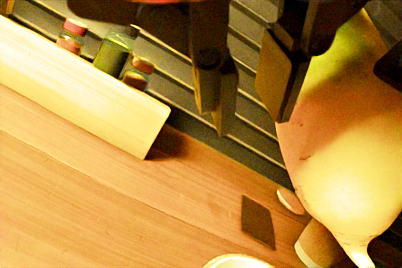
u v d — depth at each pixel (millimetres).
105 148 371
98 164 329
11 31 315
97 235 234
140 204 312
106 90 357
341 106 122
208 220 365
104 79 350
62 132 340
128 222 274
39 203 223
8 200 205
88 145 352
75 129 365
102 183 305
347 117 120
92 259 209
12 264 165
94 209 260
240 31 637
